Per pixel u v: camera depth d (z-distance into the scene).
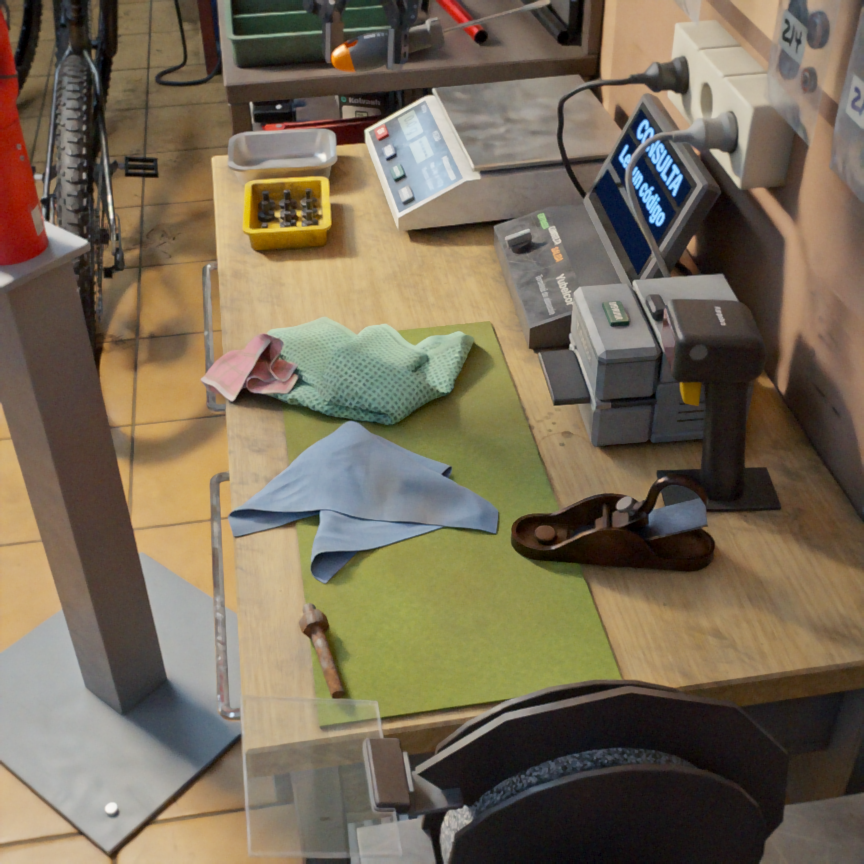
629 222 1.308
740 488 1.088
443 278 1.403
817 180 1.100
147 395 2.735
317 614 0.964
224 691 1.059
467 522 1.068
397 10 1.127
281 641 0.974
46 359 1.589
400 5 1.143
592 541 1.016
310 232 1.445
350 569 1.031
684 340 0.966
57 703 2.039
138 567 1.899
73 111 2.273
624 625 0.983
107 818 1.864
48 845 1.845
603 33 1.696
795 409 1.204
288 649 0.967
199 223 3.353
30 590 2.264
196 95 4.035
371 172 1.615
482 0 1.896
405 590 1.011
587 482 1.121
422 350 1.263
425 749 0.924
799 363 1.183
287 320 1.338
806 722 1.075
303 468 1.113
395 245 1.464
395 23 1.129
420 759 1.014
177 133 3.807
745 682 0.939
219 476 1.285
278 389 1.206
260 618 0.993
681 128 1.432
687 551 1.040
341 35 1.182
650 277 1.243
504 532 1.065
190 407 2.698
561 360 1.183
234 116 1.683
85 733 1.990
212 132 3.810
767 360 1.259
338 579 1.022
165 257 3.211
